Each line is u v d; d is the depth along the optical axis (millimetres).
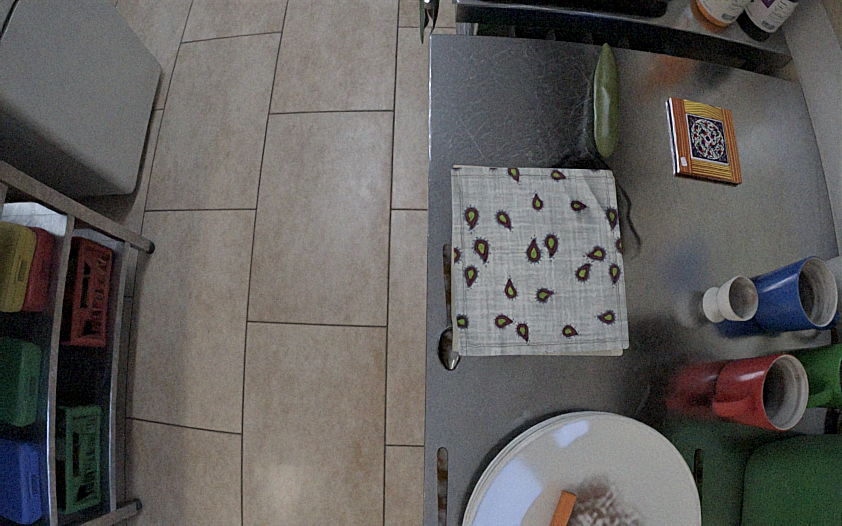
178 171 1516
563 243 513
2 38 765
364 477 1298
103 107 1233
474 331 493
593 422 416
